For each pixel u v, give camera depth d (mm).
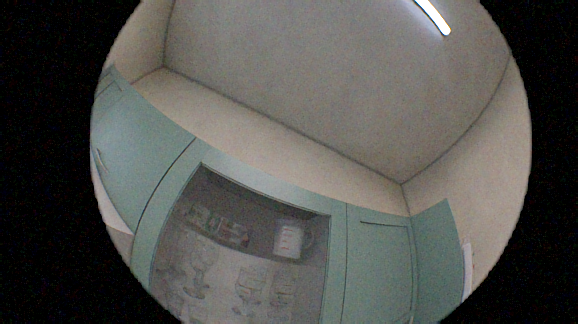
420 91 755
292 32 643
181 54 670
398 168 1352
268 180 379
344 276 256
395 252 395
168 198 177
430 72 633
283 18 577
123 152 105
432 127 928
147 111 225
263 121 1035
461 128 834
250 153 781
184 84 783
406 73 700
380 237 428
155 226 110
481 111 603
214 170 307
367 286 245
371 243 390
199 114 726
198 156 296
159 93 563
